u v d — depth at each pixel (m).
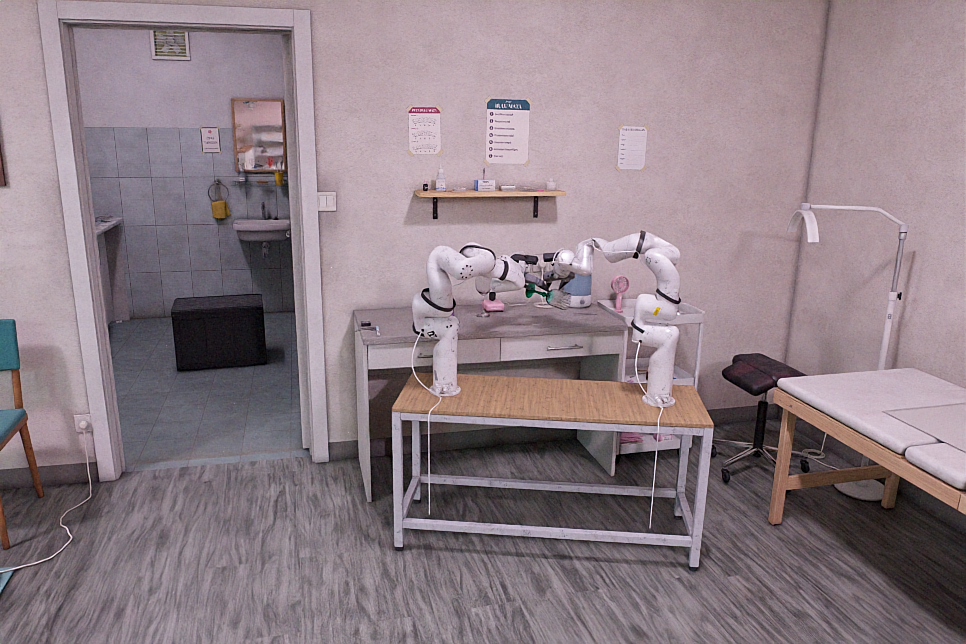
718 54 3.637
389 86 3.301
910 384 2.957
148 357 5.259
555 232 3.673
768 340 4.151
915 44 3.205
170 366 5.073
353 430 3.686
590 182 3.649
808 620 2.533
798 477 3.119
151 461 3.652
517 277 2.898
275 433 4.009
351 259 3.462
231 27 3.086
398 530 2.894
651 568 2.829
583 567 2.831
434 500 3.322
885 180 3.418
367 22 3.208
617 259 2.861
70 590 2.631
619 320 3.406
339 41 3.201
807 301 4.000
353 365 3.599
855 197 3.611
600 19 3.451
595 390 2.975
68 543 2.922
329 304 3.492
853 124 3.597
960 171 3.020
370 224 3.441
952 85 3.033
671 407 2.805
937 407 2.697
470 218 3.549
